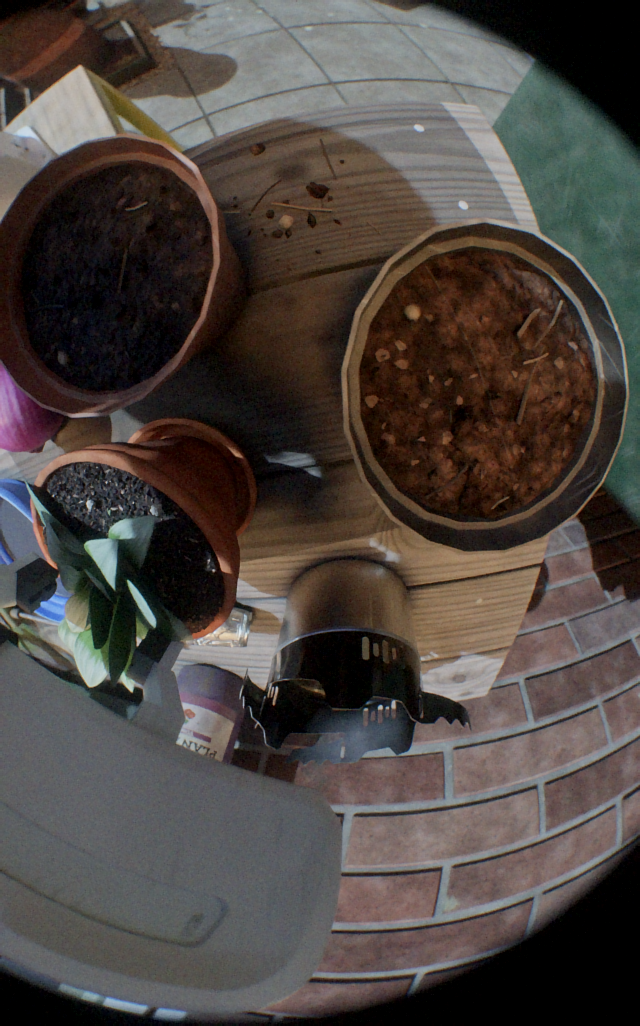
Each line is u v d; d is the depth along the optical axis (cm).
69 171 6.6
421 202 9.6
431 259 6.4
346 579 19.0
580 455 6.9
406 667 13.4
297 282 13.9
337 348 15.0
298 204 11.6
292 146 9.7
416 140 7.4
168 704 8.3
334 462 18.9
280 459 18.9
